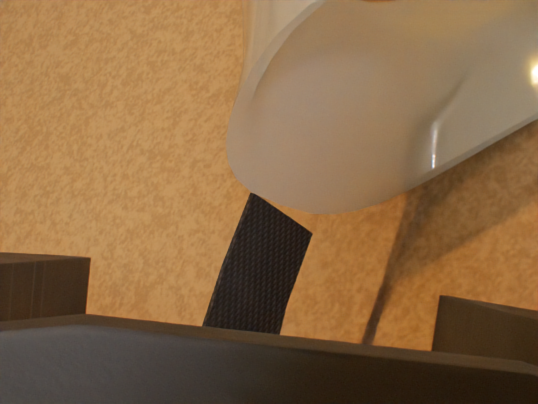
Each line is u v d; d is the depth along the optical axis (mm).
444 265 274
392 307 279
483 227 272
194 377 80
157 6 376
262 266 257
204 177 334
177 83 356
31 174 384
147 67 368
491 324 170
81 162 370
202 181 334
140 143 356
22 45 415
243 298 253
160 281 329
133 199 349
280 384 81
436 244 278
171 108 354
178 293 323
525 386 81
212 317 247
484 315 173
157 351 80
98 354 80
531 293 258
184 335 80
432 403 81
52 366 80
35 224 373
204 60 353
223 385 81
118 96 371
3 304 151
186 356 80
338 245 296
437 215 281
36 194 378
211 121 341
